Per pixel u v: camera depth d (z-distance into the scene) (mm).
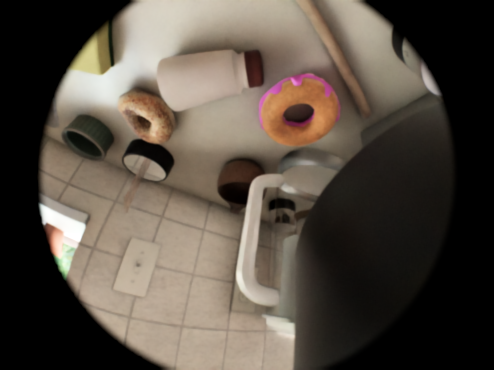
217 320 395
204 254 452
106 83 244
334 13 155
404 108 220
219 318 400
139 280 350
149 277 362
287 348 443
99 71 196
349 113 247
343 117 254
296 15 163
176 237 435
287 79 203
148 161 335
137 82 241
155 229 417
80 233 441
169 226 437
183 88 184
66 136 296
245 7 162
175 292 379
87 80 239
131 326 305
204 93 191
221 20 174
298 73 212
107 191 394
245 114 270
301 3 145
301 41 182
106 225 364
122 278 334
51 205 305
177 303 371
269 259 545
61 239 485
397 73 190
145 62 217
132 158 333
